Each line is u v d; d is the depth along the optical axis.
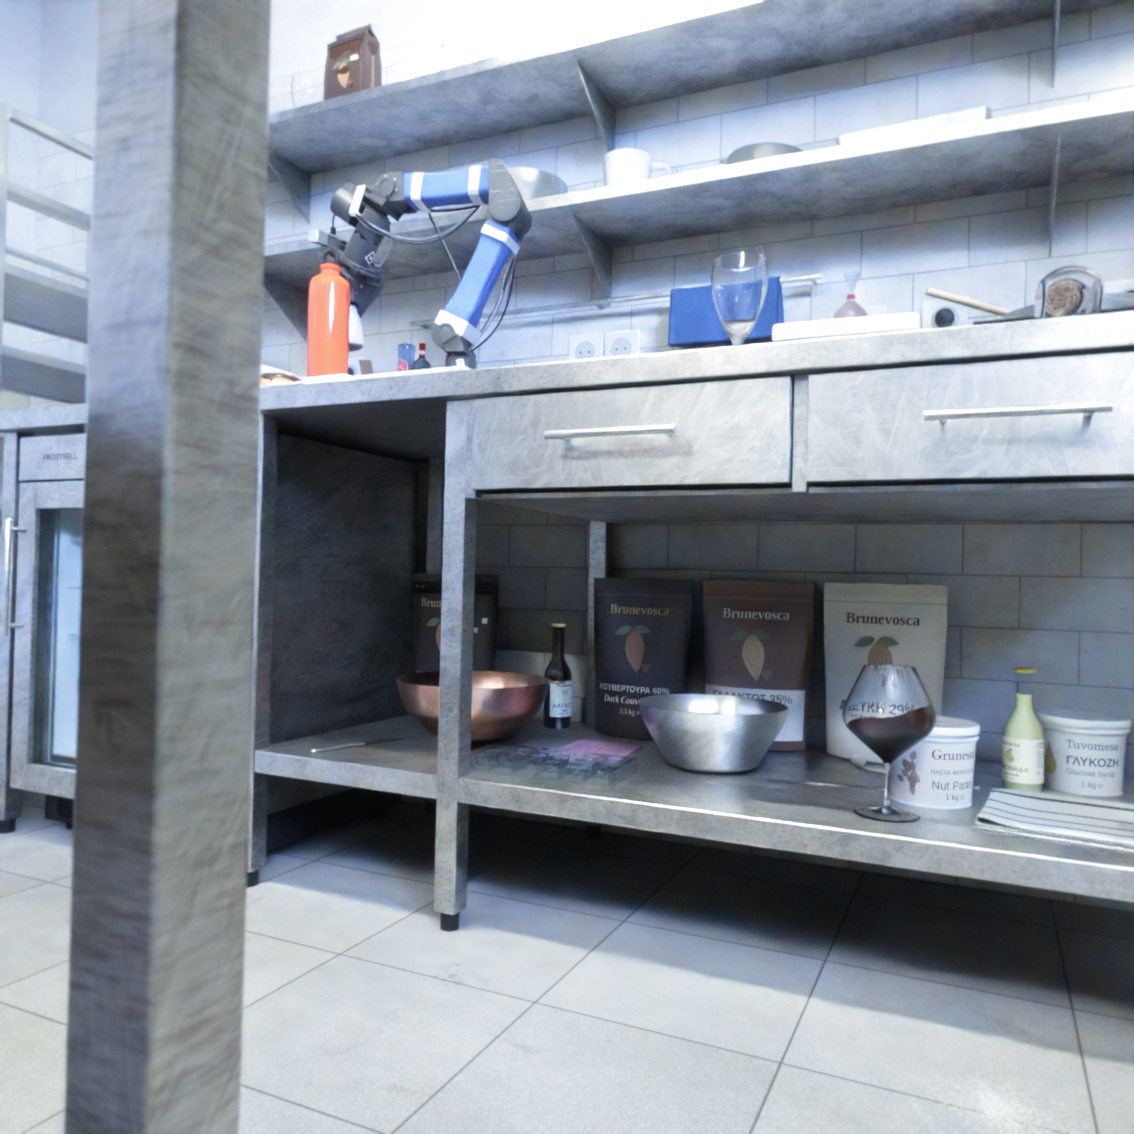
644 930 1.487
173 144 0.281
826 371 1.213
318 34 2.467
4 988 1.228
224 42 0.297
